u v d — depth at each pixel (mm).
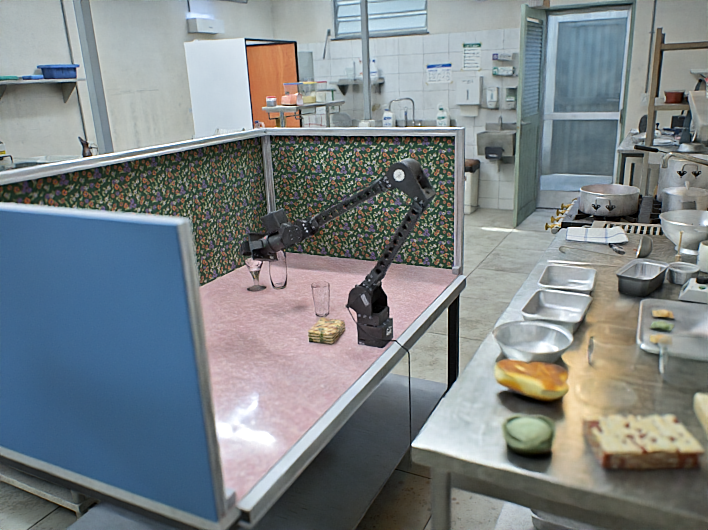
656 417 1098
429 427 1167
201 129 5232
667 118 5854
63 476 1315
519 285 4439
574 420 1169
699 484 978
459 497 2270
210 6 6490
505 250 5300
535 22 5851
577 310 1676
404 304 2124
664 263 1875
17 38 4639
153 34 5829
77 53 5114
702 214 2240
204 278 2416
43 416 1269
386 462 2118
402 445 2211
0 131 4595
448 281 2334
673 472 1009
